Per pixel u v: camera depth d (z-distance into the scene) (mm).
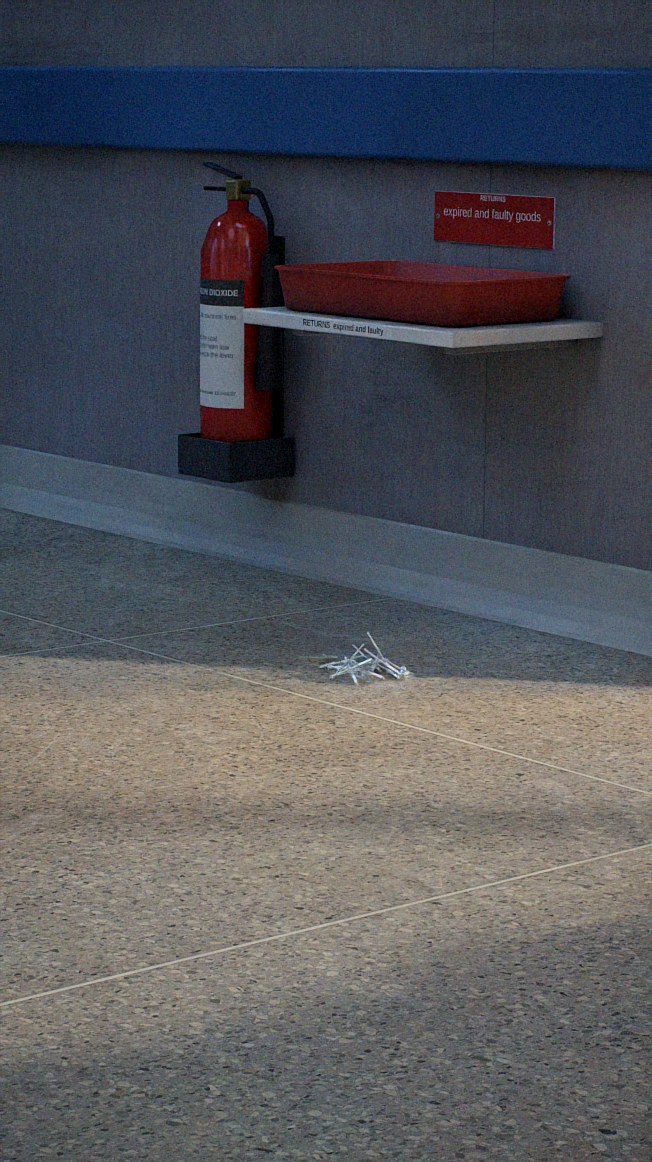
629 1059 2048
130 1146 1871
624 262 3518
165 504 4349
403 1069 2023
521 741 3037
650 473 3523
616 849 2611
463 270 3714
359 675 3338
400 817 2718
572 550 3651
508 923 2378
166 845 2610
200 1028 2106
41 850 2588
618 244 3523
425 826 2686
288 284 3669
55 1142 1877
